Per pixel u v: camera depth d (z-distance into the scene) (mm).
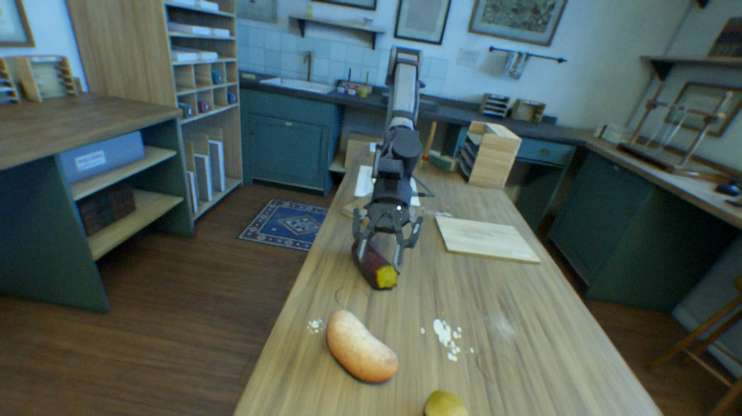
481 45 2712
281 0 2705
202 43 2315
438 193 1152
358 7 2655
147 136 1785
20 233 1311
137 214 1719
